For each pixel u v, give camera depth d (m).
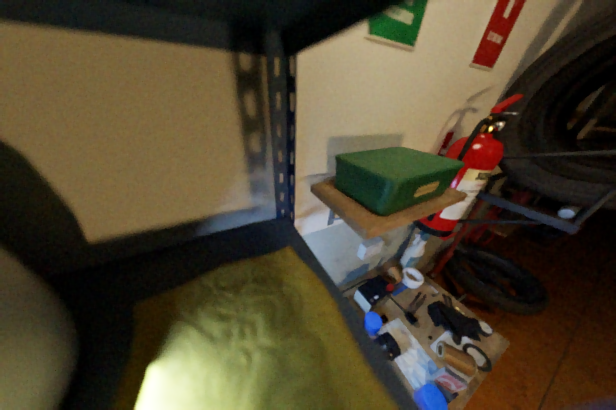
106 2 0.180
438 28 0.385
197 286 0.273
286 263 0.318
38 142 0.214
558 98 0.691
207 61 0.246
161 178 0.293
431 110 0.514
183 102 0.257
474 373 0.560
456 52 0.444
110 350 0.204
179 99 0.253
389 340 0.605
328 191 0.414
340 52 0.319
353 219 0.319
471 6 0.395
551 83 0.640
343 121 0.396
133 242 0.325
